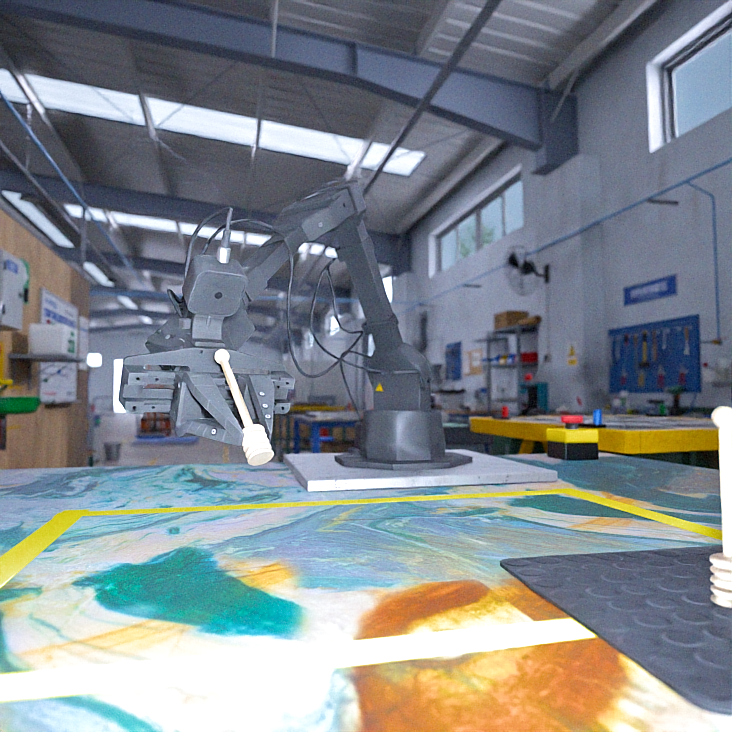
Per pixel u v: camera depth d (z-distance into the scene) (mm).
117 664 272
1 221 3101
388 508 649
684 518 583
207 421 487
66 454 4419
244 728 220
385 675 262
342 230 871
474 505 663
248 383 516
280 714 230
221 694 245
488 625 318
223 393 556
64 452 4364
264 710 233
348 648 290
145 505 671
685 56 5154
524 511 627
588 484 808
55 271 4104
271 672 265
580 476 886
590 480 845
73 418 4621
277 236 756
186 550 476
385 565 432
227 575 410
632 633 298
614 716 226
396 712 231
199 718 227
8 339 3221
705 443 1425
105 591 376
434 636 304
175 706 236
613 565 416
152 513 626
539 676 260
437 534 527
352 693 246
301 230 761
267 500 702
